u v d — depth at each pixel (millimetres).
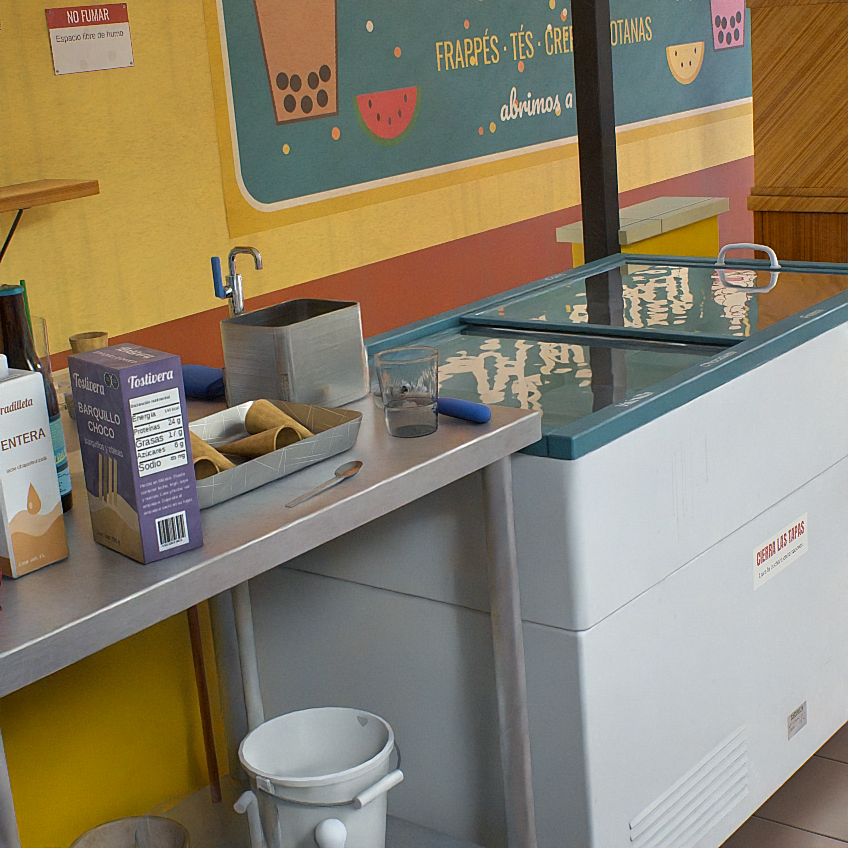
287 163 4484
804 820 2653
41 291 3845
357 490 1705
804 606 2620
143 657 2366
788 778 2649
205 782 2503
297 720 2246
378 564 2254
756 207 3635
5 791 1392
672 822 2320
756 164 3618
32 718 2209
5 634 1383
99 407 1524
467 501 2114
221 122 4261
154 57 4050
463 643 2189
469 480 2102
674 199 3684
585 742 2098
